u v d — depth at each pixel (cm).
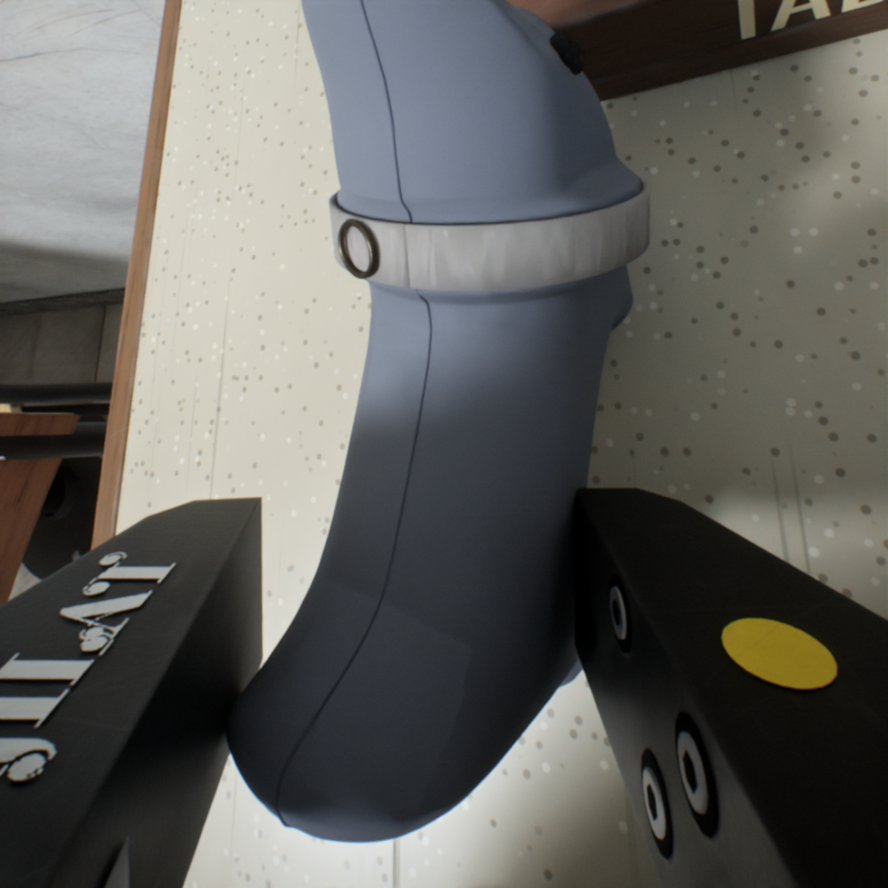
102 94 45.2
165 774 6.0
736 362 13.3
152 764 5.7
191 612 6.9
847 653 6.3
